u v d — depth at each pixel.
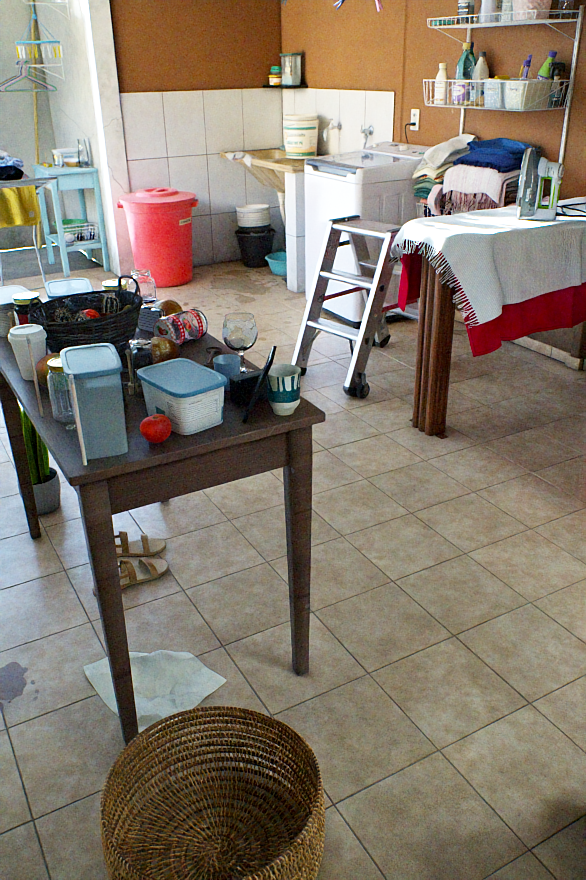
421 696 1.983
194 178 5.901
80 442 1.478
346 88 5.248
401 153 4.573
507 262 2.899
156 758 1.699
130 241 5.836
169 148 5.718
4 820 1.677
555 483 2.959
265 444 1.705
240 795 1.714
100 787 1.750
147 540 2.567
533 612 2.275
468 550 2.567
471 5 3.925
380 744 1.847
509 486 2.944
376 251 4.505
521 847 1.600
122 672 1.746
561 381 3.883
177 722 1.687
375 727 1.894
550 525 2.695
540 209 3.054
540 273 2.992
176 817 1.677
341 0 3.330
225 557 2.554
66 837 1.638
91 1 5.079
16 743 1.867
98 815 1.685
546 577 2.427
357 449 3.245
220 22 5.555
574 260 3.050
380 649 2.144
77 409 1.447
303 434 1.727
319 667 2.085
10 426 2.467
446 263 2.835
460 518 2.746
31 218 3.890
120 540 2.540
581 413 3.533
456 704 1.957
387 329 4.354
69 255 6.626
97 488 1.522
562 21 3.564
